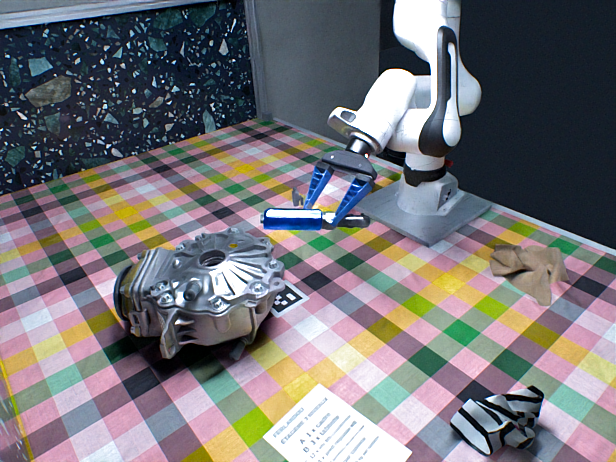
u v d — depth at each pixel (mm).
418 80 1175
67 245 1326
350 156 911
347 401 840
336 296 1084
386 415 812
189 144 1943
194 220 1411
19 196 1605
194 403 852
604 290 1058
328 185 1565
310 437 782
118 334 1012
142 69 1755
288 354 941
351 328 994
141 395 873
